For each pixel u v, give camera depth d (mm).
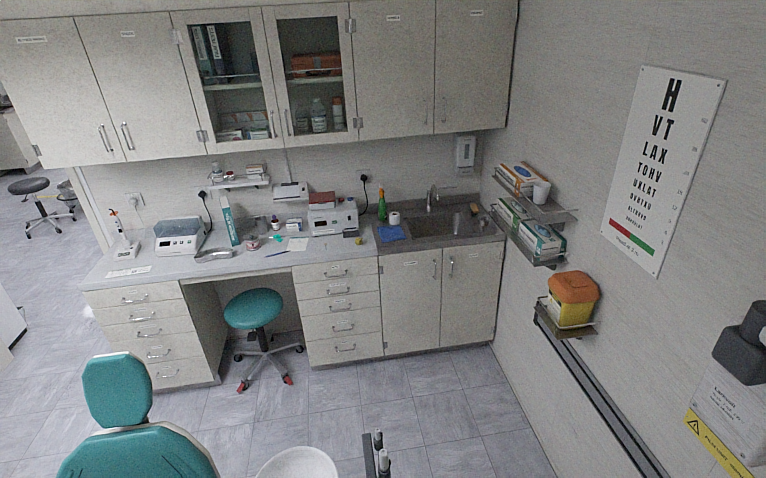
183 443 1168
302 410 2342
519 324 2209
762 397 839
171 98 1782
